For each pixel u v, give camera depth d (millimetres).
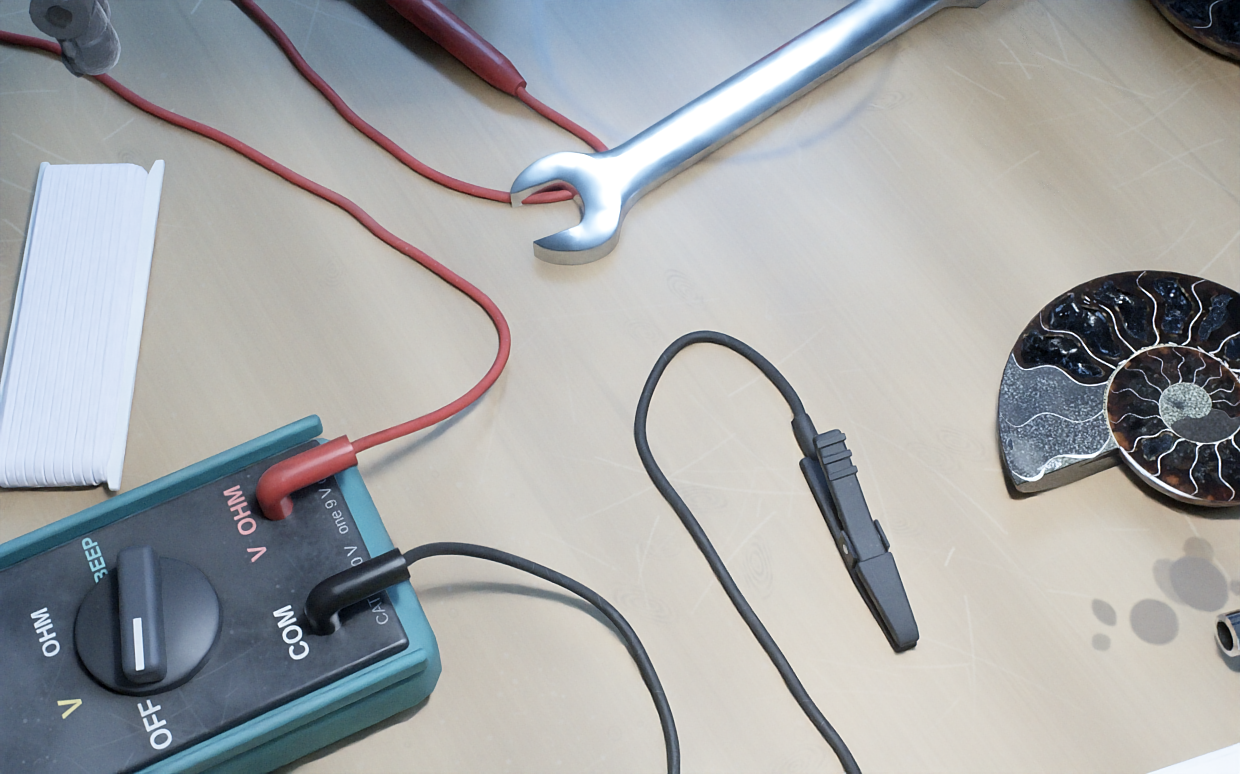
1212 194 599
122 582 470
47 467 535
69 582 487
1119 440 534
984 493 542
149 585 469
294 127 616
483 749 503
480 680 513
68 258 572
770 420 556
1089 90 622
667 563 531
